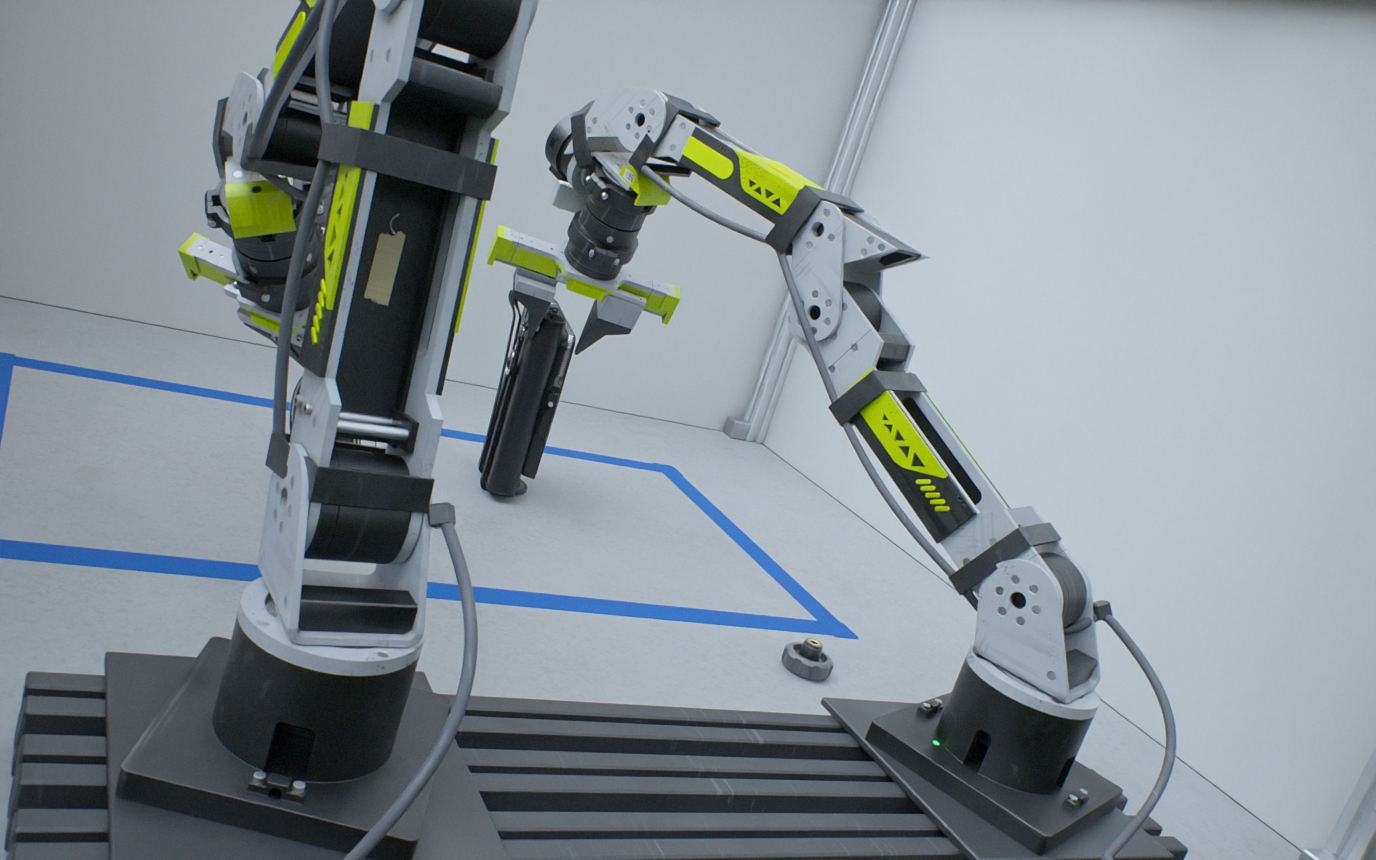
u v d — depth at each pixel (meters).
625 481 1.424
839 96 1.701
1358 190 1.062
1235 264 1.159
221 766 0.572
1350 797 0.958
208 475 1.056
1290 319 1.100
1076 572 0.839
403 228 0.611
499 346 1.626
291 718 0.570
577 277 1.102
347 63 0.738
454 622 0.932
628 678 0.933
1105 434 1.263
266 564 0.602
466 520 1.145
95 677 0.645
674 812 0.724
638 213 1.063
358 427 0.592
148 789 0.550
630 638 1.005
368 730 0.588
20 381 1.130
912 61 1.650
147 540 0.904
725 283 1.734
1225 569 1.118
